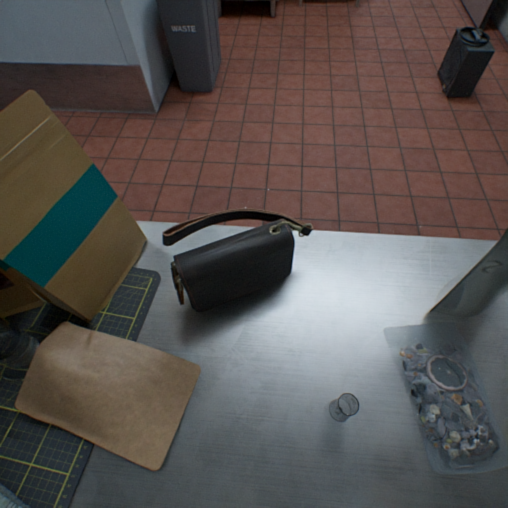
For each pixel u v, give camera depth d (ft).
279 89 7.585
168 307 1.620
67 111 7.312
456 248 1.768
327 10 9.768
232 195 5.825
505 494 1.190
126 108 7.131
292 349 1.493
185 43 6.677
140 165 6.303
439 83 7.565
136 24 6.021
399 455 1.262
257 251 1.378
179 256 1.352
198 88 7.515
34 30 5.924
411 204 5.616
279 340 1.517
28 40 6.084
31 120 1.138
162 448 1.277
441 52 8.309
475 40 6.547
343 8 9.816
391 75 7.792
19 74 6.671
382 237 1.818
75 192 1.327
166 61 7.573
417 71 7.860
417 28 9.029
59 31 5.902
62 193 1.281
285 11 9.798
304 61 8.228
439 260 1.730
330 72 7.926
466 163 6.125
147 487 1.226
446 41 8.604
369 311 1.584
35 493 1.216
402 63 8.070
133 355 1.446
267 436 1.308
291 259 1.538
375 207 5.598
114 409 1.325
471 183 5.847
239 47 8.689
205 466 1.258
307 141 6.569
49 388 1.305
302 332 1.535
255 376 1.433
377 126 6.774
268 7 9.975
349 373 1.431
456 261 1.724
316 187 5.883
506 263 1.183
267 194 5.819
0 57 6.408
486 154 6.244
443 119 6.847
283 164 6.225
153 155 6.450
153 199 5.818
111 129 6.926
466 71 6.766
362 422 1.327
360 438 1.296
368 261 1.737
